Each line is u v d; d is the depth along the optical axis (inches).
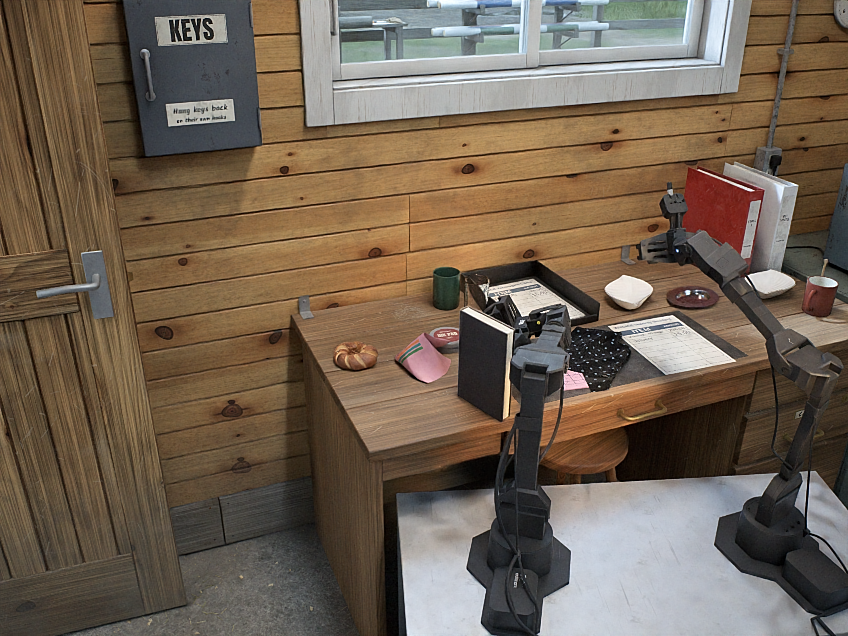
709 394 78.37
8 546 76.93
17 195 63.92
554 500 70.33
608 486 72.08
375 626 76.14
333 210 83.14
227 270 81.50
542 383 56.13
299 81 76.25
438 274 87.87
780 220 91.47
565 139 90.09
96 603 82.92
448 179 86.66
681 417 92.49
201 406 86.85
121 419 75.07
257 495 94.56
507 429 68.51
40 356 70.16
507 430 68.56
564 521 67.85
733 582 61.41
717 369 75.83
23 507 75.73
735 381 79.05
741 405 82.63
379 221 85.66
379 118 80.07
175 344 82.70
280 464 93.95
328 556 93.55
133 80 68.90
